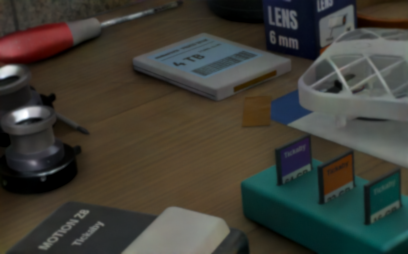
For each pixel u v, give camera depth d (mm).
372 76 581
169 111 658
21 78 622
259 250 487
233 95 672
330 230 462
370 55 602
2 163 581
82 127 640
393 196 462
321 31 708
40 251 449
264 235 500
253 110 643
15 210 552
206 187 554
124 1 912
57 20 871
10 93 623
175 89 693
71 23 793
